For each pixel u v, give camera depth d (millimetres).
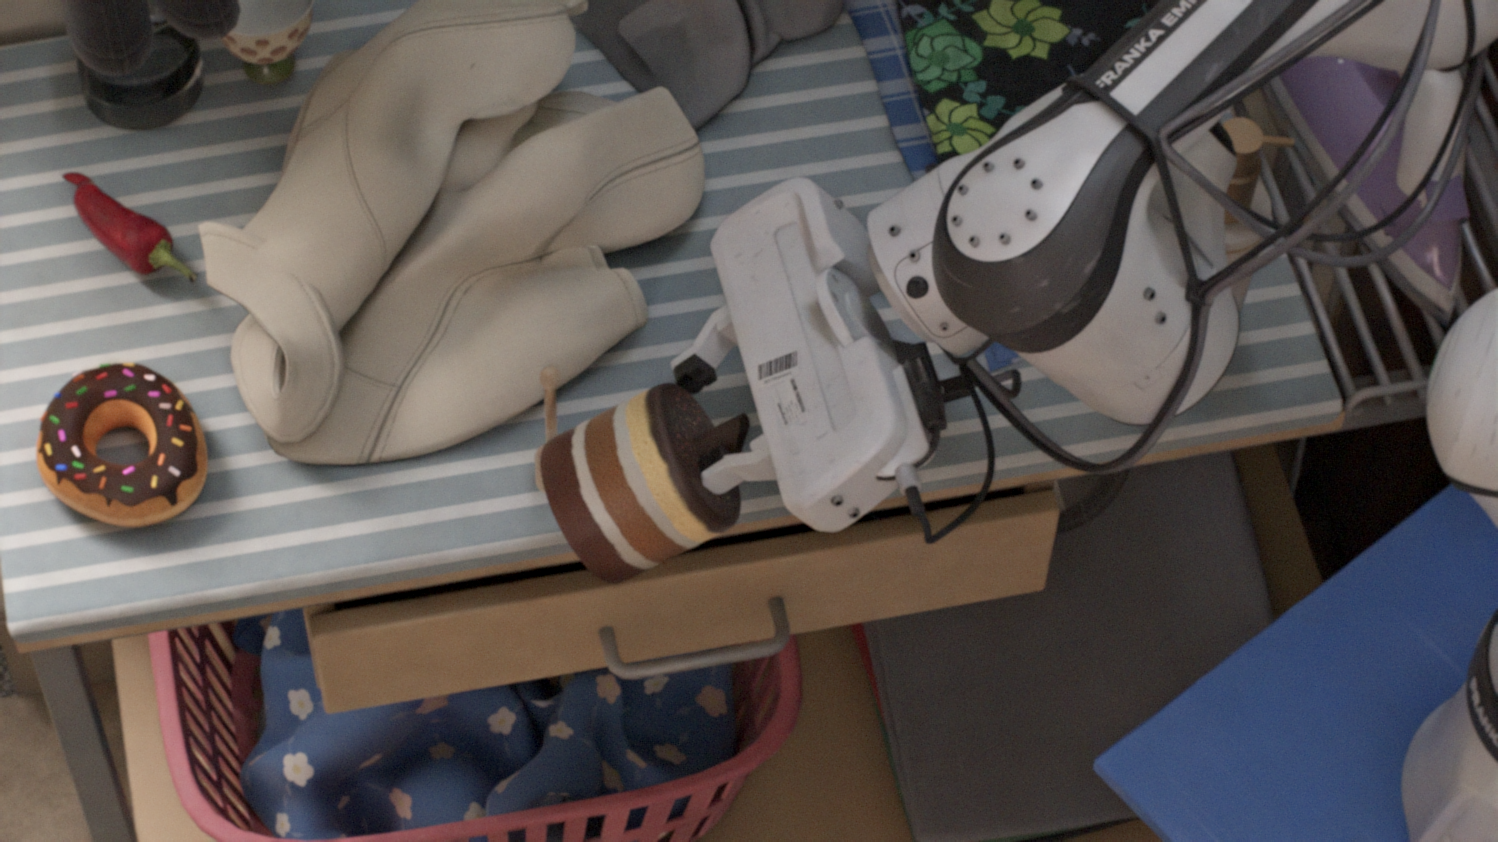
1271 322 1882
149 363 1846
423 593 1921
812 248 1664
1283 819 1677
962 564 1902
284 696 2299
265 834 2348
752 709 2331
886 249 1604
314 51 1981
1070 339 1477
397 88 1837
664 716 2316
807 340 1649
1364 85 1923
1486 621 1749
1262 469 2563
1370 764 1697
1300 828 1675
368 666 1853
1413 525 1783
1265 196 1749
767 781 2395
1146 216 1475
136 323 1861
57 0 1985
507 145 1885
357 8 2002
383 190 1810
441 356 1838
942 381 1705
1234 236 1733
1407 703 1719
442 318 1852
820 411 1618
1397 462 2496
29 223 1901
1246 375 1860
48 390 1833
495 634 1853
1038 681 2370
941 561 1894
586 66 1979
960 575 1913
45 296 1871
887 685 2369
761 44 1958
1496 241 1978
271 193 1918
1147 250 1479
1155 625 2396
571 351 1818
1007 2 2002
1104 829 2378
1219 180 1560
